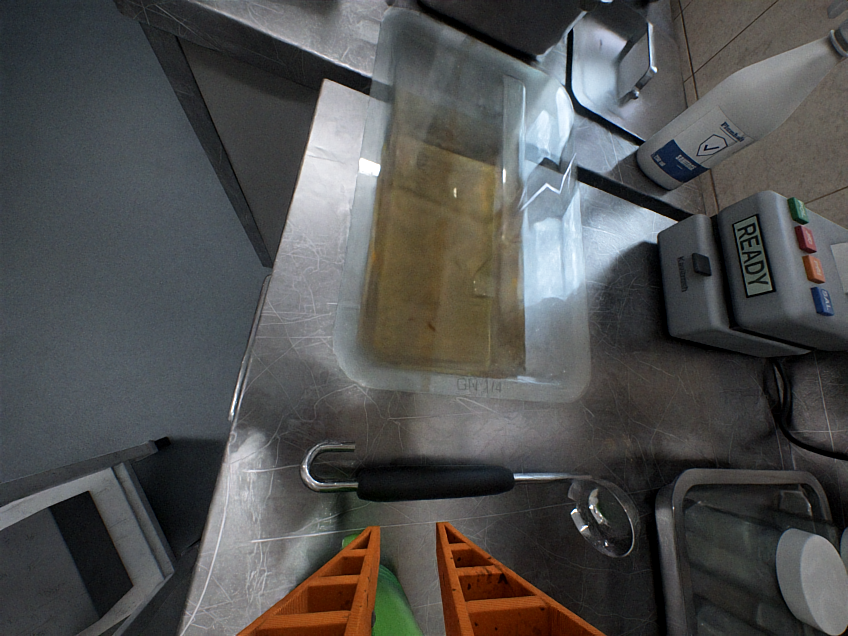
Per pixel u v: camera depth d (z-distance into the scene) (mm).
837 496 362
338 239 257
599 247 367
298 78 342
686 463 336
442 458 245
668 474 323
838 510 359
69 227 891
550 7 363
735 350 386
